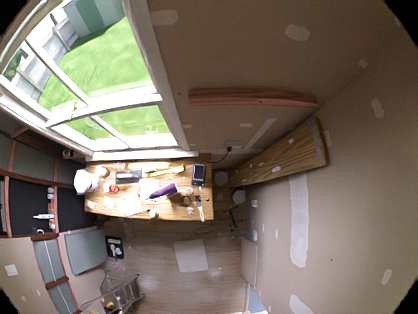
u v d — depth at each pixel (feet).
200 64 1.166
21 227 1.584
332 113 1.487
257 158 3.786
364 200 0.971
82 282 3.337
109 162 3.893
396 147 0.531
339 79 1.057
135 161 3.911
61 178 3.876
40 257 1.899
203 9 0.620
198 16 0.678
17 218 1.513
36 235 2.063
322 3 0.336
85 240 4.301
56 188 3.532
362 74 0.780
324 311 0.886
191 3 0.566
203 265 5.554
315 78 1.170
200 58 1.094
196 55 1.057
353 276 0.763
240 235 5.908
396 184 0.526
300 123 2.281
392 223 0.486
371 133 0.870
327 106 1.562
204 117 2.170
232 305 4.989
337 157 1.482
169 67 1.173
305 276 1.752
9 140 1.369
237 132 2.743
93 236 4.846
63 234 3.387
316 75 1.122
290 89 1.442
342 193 1.365
